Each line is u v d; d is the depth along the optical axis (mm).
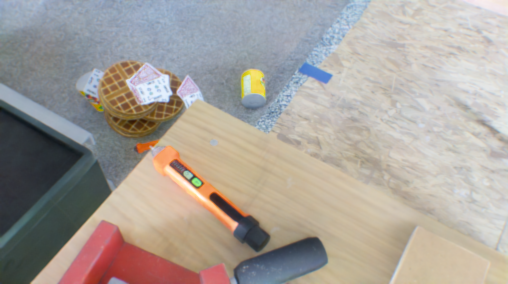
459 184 1504
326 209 495
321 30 1841
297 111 1641
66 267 459
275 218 489
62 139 582
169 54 1766
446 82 1719
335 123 1617
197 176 489
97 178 605
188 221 485
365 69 1746
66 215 584
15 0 1890
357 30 1848
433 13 1901
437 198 1477
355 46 1804
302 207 496
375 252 472
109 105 1465
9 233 519
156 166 503
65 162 577
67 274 415
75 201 587
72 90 1669
